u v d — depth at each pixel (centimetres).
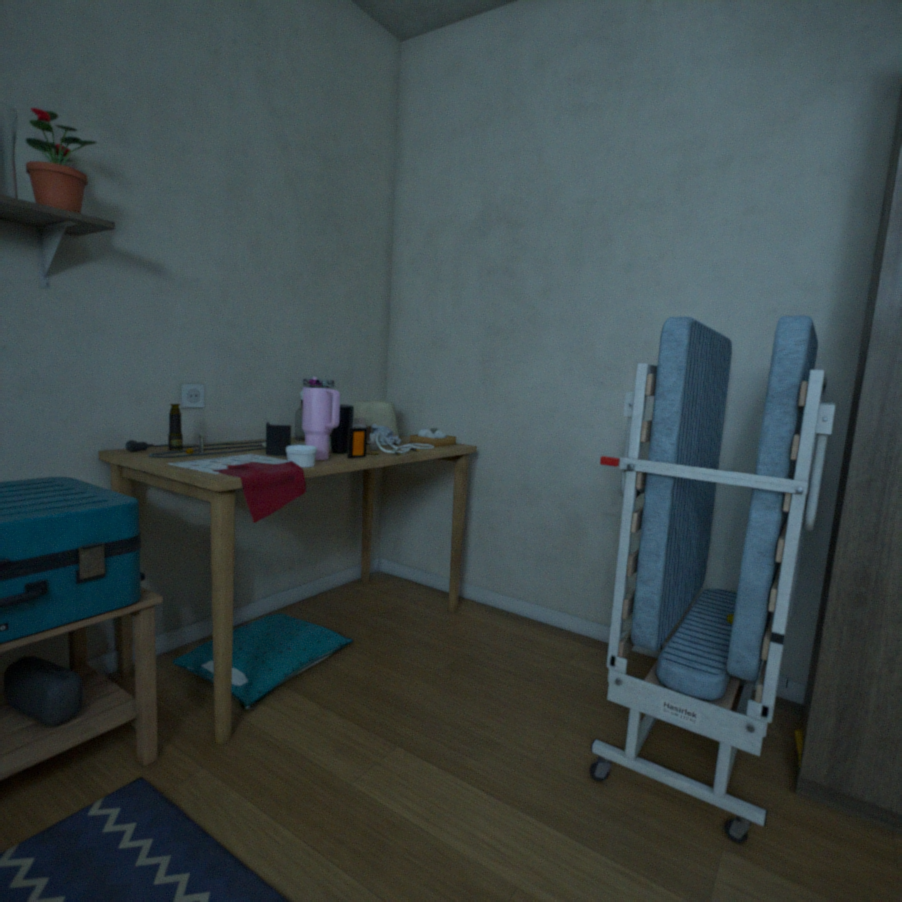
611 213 215.0
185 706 171.1
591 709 182.0
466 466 241.2
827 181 176.8
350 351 260.5
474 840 127.9
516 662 209.4
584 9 214.2
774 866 125.7
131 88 170.2
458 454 230.9
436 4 234.0
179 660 188.3
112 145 167.9
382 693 184.1
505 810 137.4
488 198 243.7
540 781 148.0
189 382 197.4
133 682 182.1
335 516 266.1
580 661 213.0
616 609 142.2
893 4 164.6
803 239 181.6
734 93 188.9
